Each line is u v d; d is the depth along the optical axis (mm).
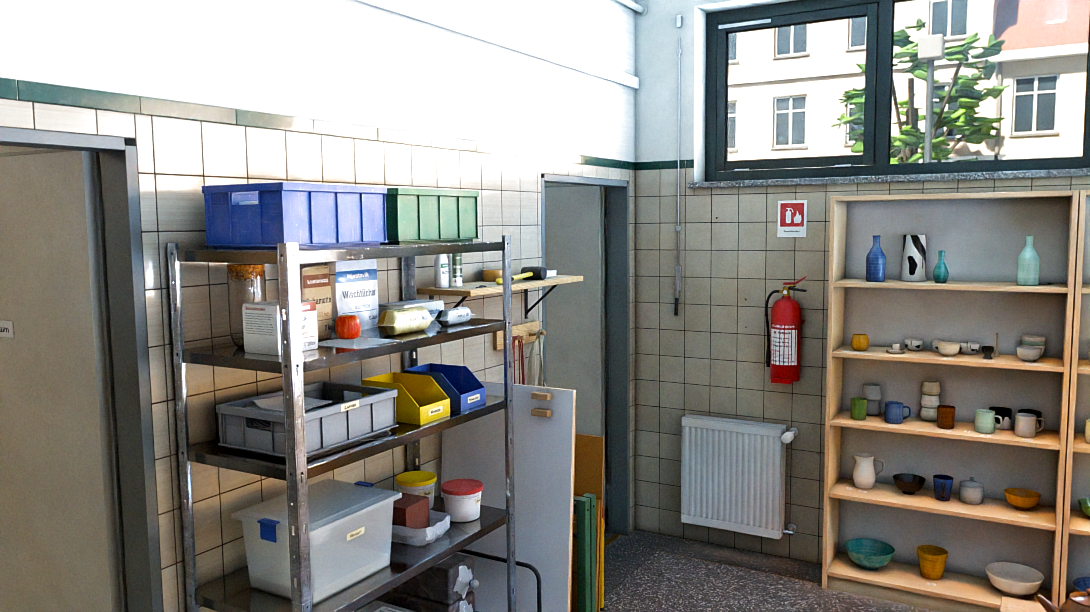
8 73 1900
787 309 4325
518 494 3153
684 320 4782
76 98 2032
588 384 4991
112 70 2111
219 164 2397
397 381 2759
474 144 3463
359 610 2829
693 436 4679
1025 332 3920
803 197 4386
